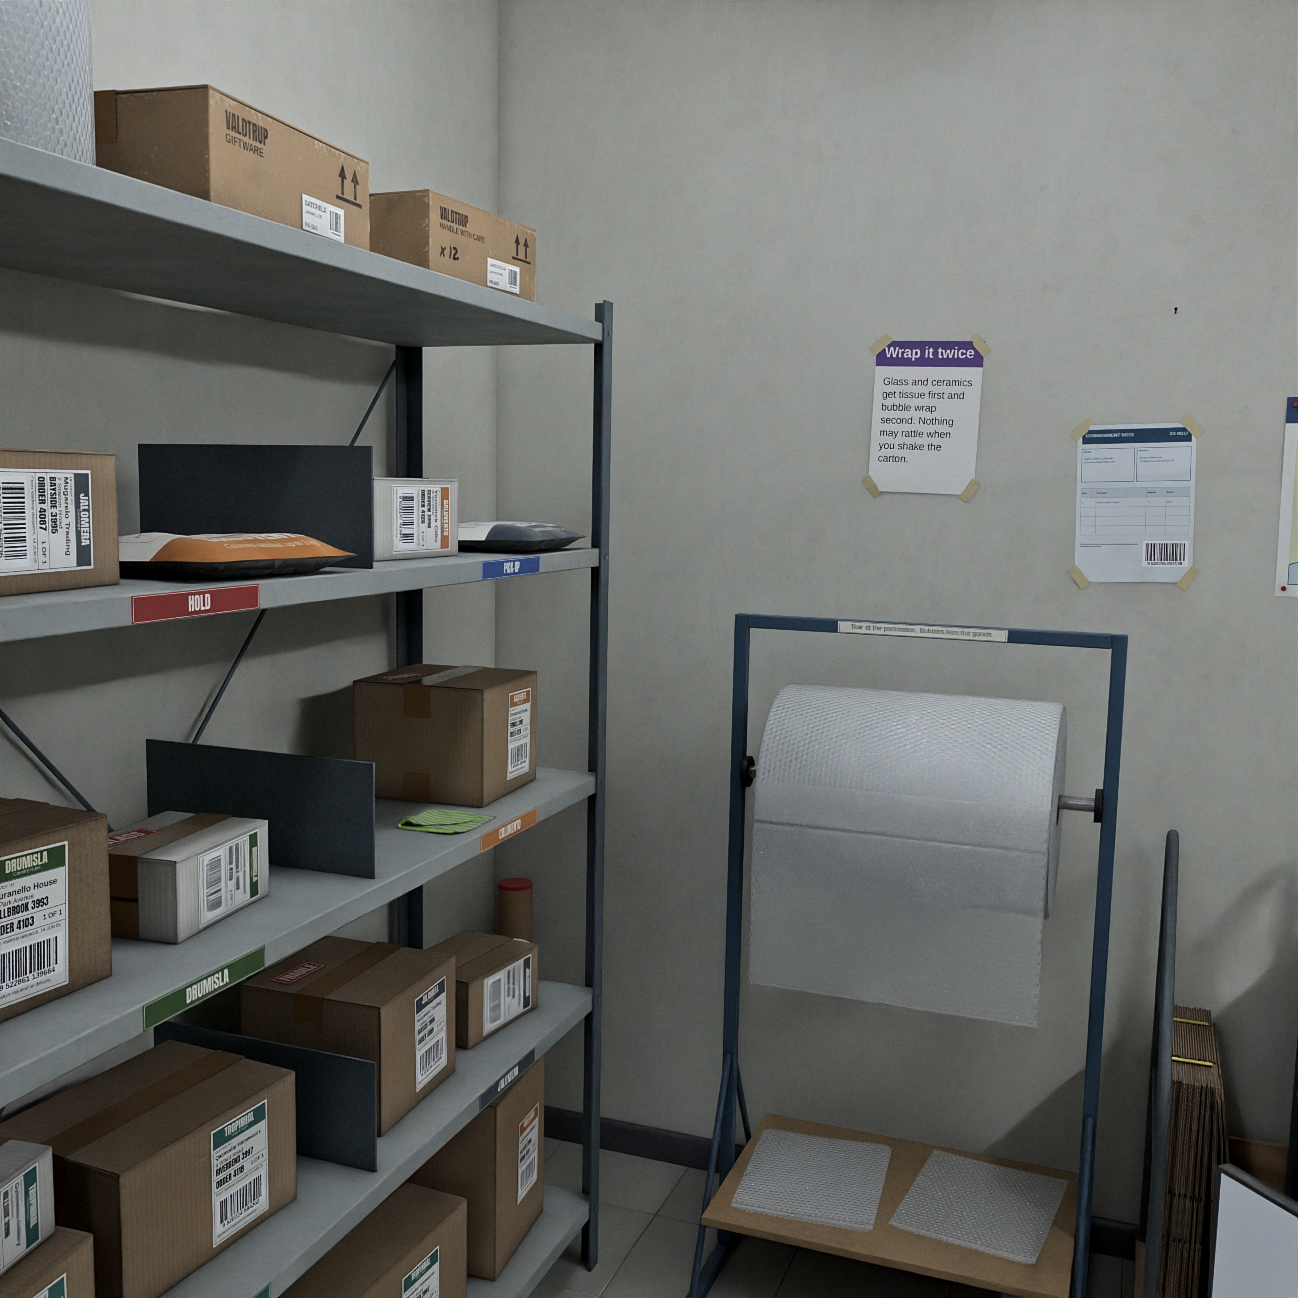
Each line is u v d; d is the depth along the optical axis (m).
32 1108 1.631
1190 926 2.548
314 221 1.653
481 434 2.895
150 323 1.931
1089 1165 2.316
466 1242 2.161
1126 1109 2.627
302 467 1.760
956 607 2.641
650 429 2.829
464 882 2.949
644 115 2.761
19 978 1.312
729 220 2.720
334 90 2.316
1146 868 2.565
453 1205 2.131
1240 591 2.454
